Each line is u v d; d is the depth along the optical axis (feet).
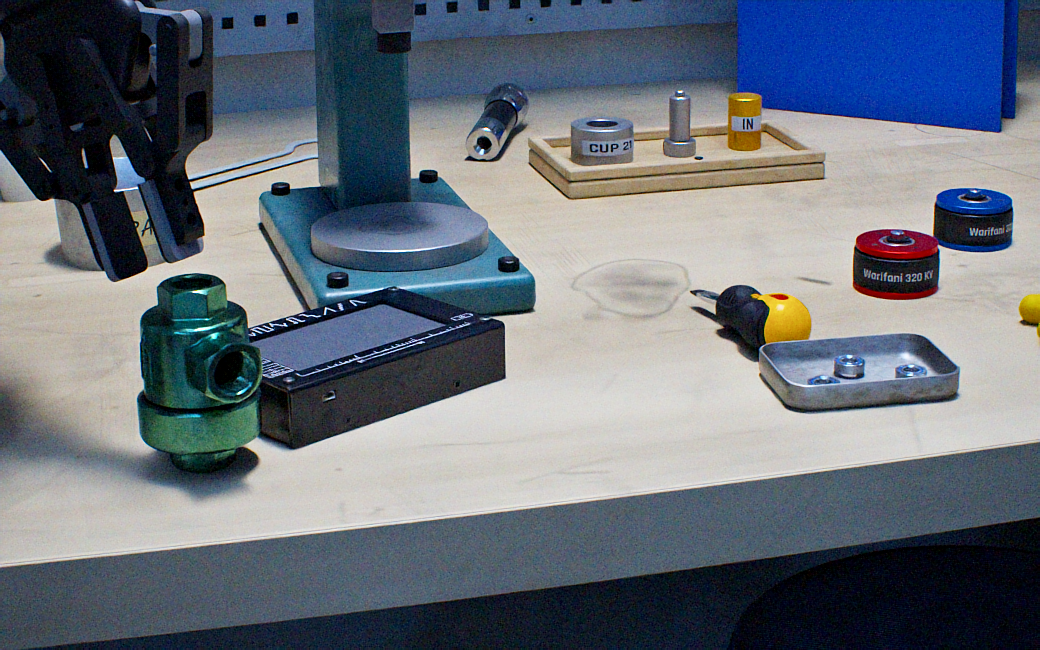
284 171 4.724
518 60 5.470
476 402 3.317
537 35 5.462
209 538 2.840
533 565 2.955
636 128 4.772
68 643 2.817
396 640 5.908
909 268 3.746
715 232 4.197
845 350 3.446
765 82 5.218
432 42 5.398
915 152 4.804
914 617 4.452
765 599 4.571
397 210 3.977
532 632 6.009
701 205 4.389
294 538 2.852
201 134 2.932
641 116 5.174
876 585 4.589
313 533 2.857
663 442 3.142
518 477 3.027
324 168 4.208
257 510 2.928
